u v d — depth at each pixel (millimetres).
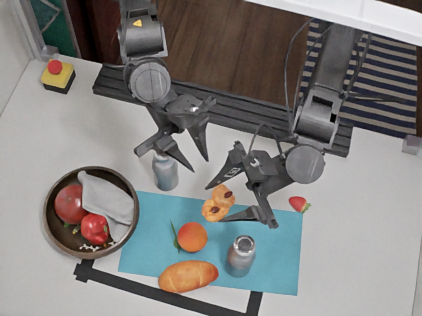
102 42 2056
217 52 2377
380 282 1193
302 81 2318
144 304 1152
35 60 1437
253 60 2363
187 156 1321
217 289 1175
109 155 1313
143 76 779
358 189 1298
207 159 923
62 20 1785
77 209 1159
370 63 2381
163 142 864
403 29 540
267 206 910
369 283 1191
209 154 1325
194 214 1248
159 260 1195
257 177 830
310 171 825
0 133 1329
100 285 1167
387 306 1168
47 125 1345
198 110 773
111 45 2185
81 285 1165
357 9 549
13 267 1175
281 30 2450
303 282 1188
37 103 1374
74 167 1295
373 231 1249
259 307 1159
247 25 2462
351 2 553
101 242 1162
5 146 1313
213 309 1154
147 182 1285
